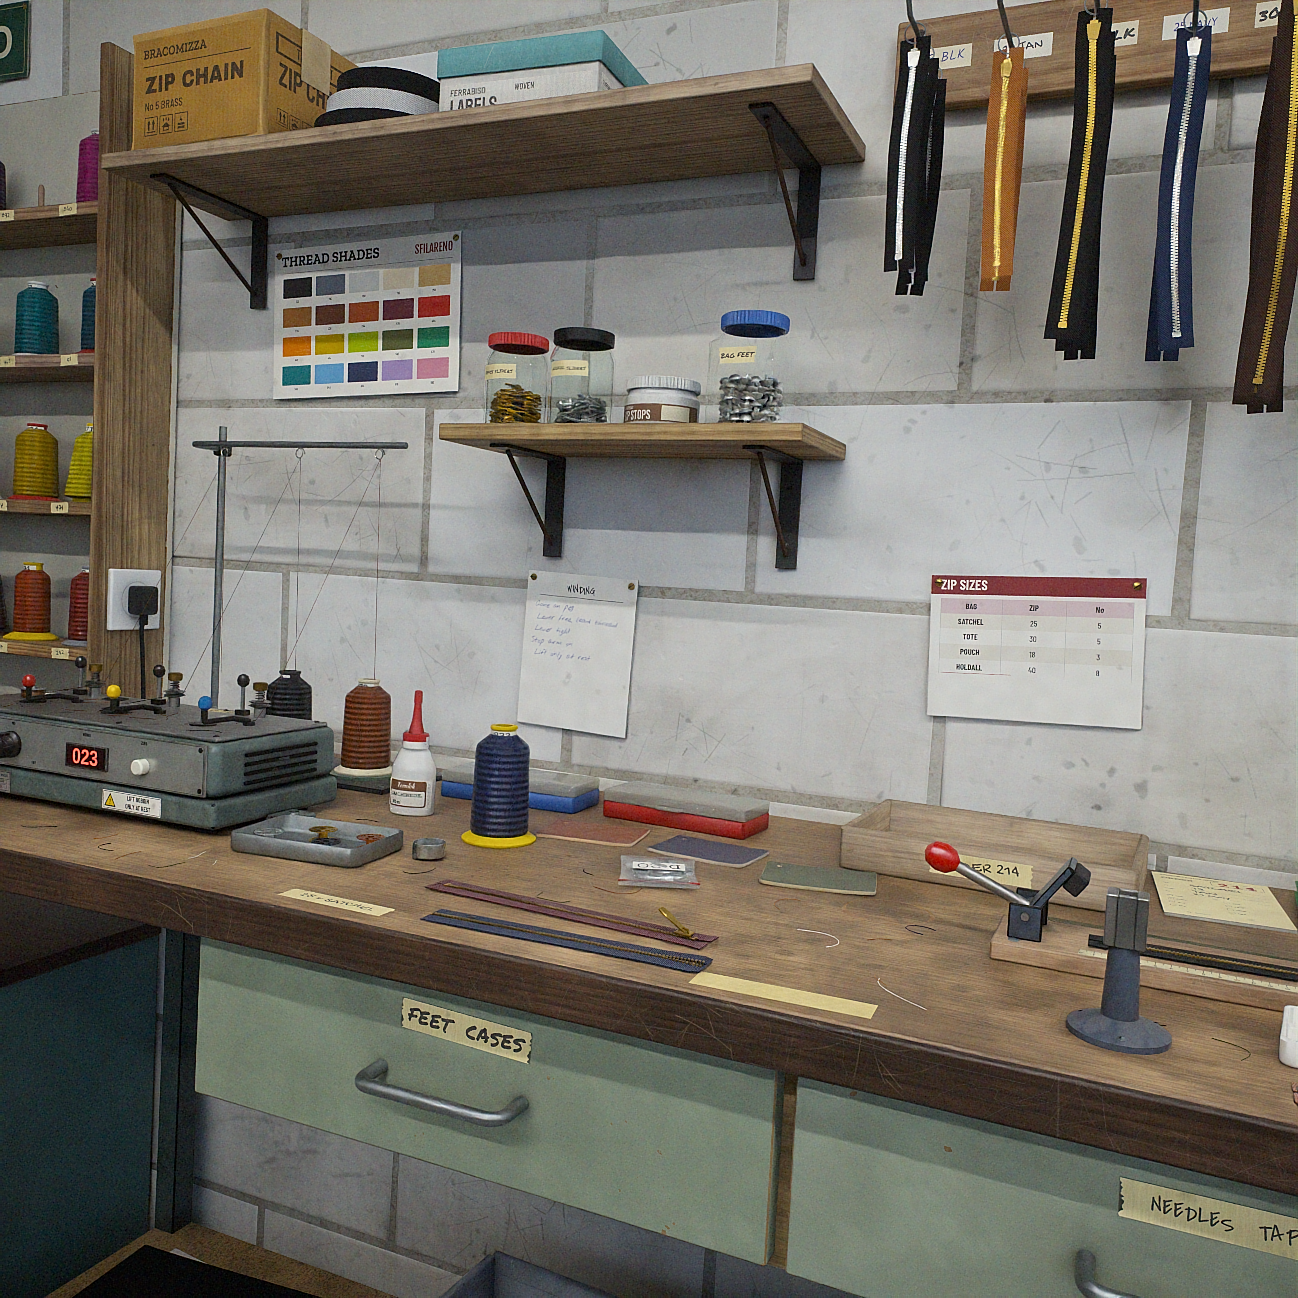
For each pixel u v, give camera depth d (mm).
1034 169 1167
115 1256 1545
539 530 1409
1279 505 1087
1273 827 1096
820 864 1078
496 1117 773
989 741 1199
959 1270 682
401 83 1282
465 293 1443
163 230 1594
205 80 1355
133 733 1089
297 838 1060
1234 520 1102
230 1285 1429
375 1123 853
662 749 1352
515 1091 803
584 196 1371
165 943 1681
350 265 1505
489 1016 810
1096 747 1157
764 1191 731
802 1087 718
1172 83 1104
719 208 1304
